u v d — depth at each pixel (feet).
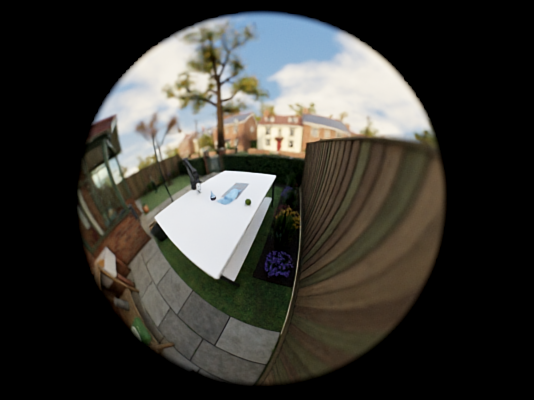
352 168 1.221
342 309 0.407
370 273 0.382
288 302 2.115
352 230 1.048
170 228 2.067
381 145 0.439
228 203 3.290
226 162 11.567
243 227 2.432
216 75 5.876
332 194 2.125
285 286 2.709
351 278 0.633
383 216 0.481
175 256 3.175
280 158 9.224
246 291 2.550
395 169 0.297
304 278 2.265
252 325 1.364
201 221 2.504
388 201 0.429
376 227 0.561
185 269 2.799
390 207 0.389
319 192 3.233
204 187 4.511
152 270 1.907
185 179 13.355
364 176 0.904
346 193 1.449
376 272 0.308
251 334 1.028
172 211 2.754
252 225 4.708
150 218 4.968
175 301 1.339
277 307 1.983
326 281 1.169
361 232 0.809
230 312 1.723
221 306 1.867
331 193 2.190
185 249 1.643
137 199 7.541
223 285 2.645
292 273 3.143
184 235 1.979
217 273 1.355
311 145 5.543
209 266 1.447
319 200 3.099
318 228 2.631
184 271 2.698
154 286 1.317
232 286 2.670
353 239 0.944
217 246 1.885
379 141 0.456
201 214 2.766
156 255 2.720
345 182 1.497
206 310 1.560
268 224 5.721
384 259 0.288
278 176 10.380
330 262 1.363
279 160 9.180
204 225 2.385
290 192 5.520
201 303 1.748
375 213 0.614
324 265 1.507
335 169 2.029
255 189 4.250
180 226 2.216
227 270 2.716
